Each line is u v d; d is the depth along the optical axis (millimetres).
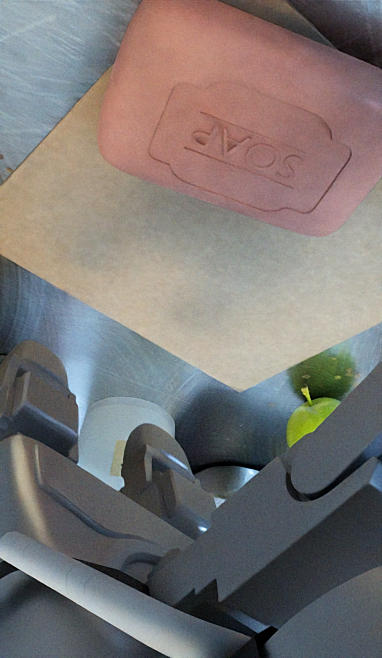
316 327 334
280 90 207
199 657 86
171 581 135
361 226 281
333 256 295
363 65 213
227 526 131
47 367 245
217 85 208
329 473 117
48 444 204
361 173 226
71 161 268
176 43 200
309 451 125
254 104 211
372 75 212
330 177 228
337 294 314
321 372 364
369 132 214
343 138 216
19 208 291
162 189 275
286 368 362
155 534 173
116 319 342
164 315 337
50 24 227
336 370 362
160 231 293
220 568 125
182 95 211
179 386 387
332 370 362
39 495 152
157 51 202
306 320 330
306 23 217
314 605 80
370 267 298
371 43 222
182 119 217
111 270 315
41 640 124
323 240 289
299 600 120
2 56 237
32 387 210
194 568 132
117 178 273
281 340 344
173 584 134
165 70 205
